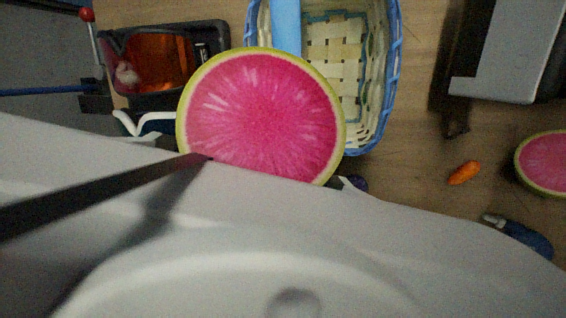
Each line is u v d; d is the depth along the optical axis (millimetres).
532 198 341
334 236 63
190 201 60
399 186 396
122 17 478
